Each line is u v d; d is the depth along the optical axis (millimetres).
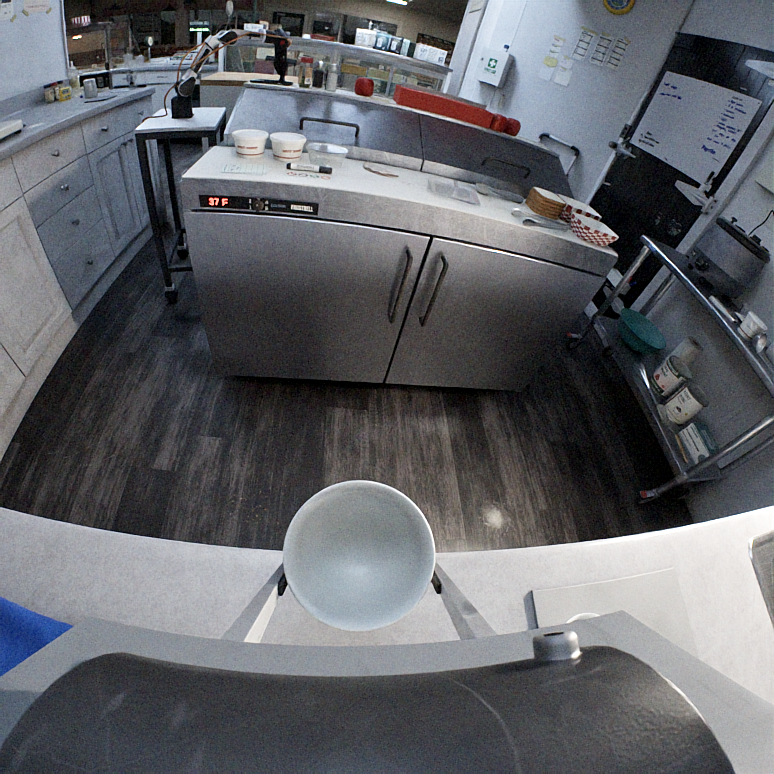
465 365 1384
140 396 1256
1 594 160
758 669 231
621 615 66
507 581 269
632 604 268
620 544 311
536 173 1146
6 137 729
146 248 1855
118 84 2457
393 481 1299
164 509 1028
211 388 1364
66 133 939
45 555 190
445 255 967
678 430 1438
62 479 970
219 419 1287
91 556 203
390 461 1350
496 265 1009
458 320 1182
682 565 307
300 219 831
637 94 1796
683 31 1285
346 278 997
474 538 1221
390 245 924
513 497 1365
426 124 1068
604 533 1340
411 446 1414
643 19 1427
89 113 1005
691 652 241
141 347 1402
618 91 1870
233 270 920
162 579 211
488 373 1443
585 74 1942
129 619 187
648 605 269
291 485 1198
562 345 2144
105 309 1486
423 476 1340
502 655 58
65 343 1289
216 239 835
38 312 1061
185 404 1289
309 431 1351
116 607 189
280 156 838
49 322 1145
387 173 919
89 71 2265
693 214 1525
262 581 230
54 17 872
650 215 1845
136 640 54
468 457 1441
